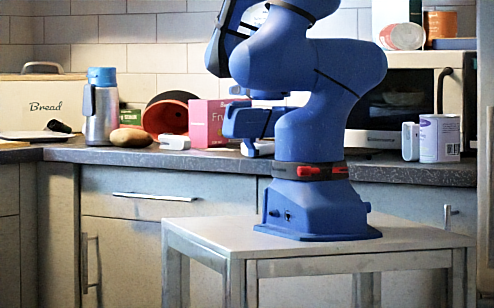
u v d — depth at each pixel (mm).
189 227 2109
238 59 2050
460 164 2352
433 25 2791
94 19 3557
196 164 2585
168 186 2676
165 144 2774
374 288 2291
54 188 2840
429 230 2055
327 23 3121
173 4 3397
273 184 2077
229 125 2488
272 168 2086
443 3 2941
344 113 2068
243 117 2492
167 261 2190
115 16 3513
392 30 2662
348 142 2641
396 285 2362
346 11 3090
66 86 3284
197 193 2632
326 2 2064
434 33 2790
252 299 1862
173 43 3395
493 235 2136
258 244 1918
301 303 2482
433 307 2317
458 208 2292
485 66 2191
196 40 3351
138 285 2720
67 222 2816
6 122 3242
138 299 2720
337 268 1901
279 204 2046
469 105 2489
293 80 2048
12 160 2757
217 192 2603
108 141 2834
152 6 3438
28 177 2851
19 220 2831
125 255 2742
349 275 2421
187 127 2977
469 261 1958
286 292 2503
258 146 2538
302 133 2045
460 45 2602
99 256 2785
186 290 2197
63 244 2823
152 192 2701
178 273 2201
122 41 3497
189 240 2066
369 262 1915
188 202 2594
